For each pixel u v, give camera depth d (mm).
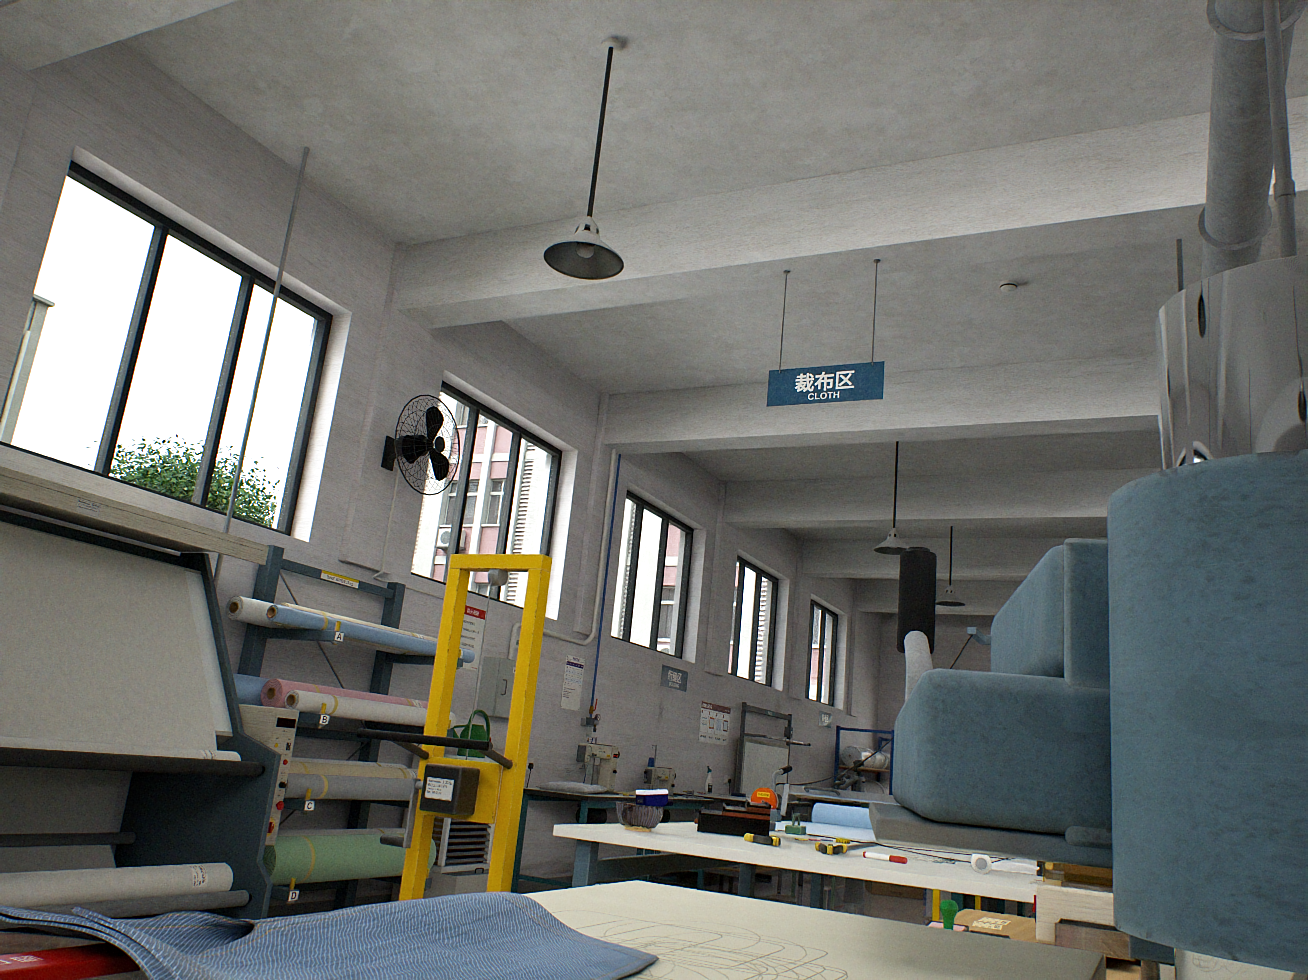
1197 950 403
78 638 4035
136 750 3854
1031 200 4783
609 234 5823
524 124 5136
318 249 5896
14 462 4296
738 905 885
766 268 5402
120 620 4266
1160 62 4268
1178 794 423
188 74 5000
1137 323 6583
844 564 13141
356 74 4874
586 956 560
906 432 7684
